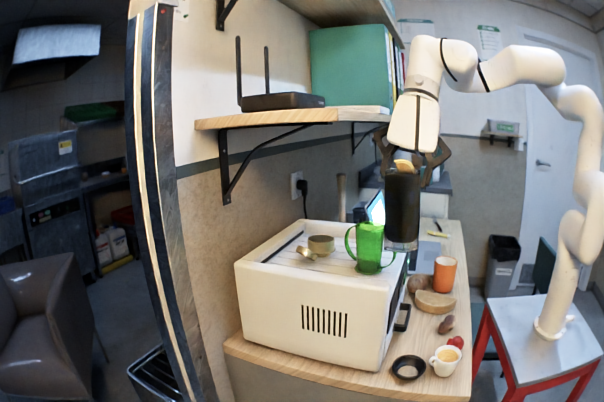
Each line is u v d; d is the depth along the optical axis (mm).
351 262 768
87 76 2818
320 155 1274
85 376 954
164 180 564
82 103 2842
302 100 580
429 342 698
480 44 1810
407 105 561
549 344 508
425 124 543
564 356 439
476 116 1994
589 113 377
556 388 960
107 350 1659
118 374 1461
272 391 721
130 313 2136
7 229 1618
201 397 690
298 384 674
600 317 1269
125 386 1377
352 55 1000
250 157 685
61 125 2600
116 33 2697
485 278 2223
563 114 501
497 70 531
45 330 1017
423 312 832
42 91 2254
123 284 2591
